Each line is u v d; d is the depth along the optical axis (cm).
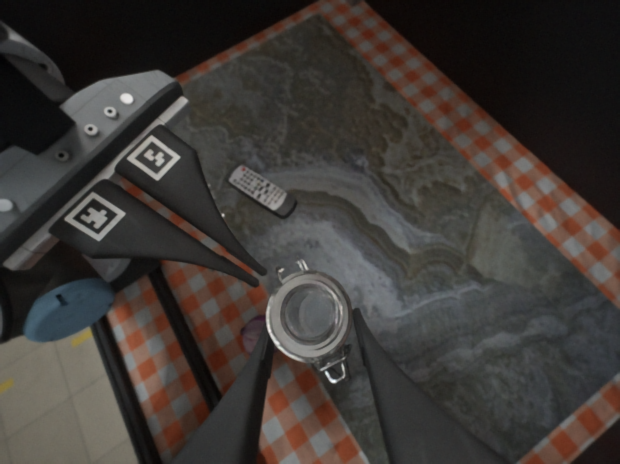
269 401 43.2
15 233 11.1
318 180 54.5
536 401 41.2
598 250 47.5
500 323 44.7
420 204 51.8
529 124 51.0
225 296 48.6
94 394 123.9
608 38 36.3
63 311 29.1
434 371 43.2
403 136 56.5
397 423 8.8
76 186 12.3
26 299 26.9
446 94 59.3
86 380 125.8
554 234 48.8
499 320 44.9
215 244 51.7
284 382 43.9
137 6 50.1
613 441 37.9
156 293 47.5
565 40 40.0
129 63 56.9
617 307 44.6
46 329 28.8
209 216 14.1
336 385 43.3
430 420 8.7
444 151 55.0
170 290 49.1
